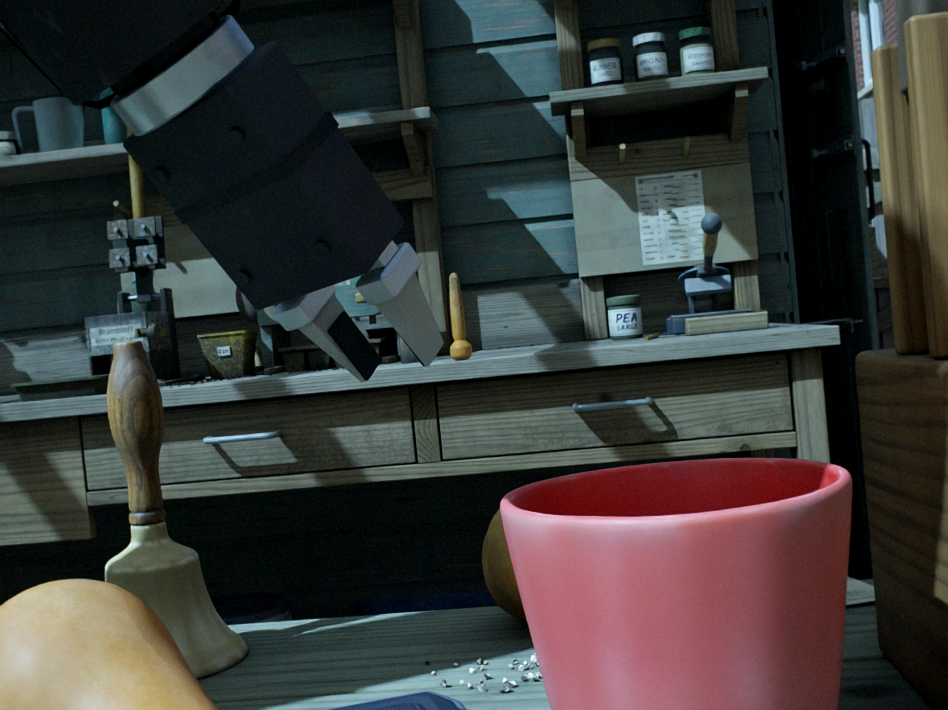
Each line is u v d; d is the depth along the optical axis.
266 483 1.761
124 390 0.533
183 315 2.252
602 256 2.165
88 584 0.337
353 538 2.352
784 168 2.230
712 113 2.238
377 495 2.340
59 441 1.791
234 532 2.374
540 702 0.443
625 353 1.663
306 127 0.431
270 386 1.717
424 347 0.477
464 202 2.294
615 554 0.298
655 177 2.148
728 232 2.140
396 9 2.150
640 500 0.394
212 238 0.466
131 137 0.447
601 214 2.162
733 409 1.685
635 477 0.395
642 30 2.250
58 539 1.799
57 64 0.401
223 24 0.419
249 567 2.374
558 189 2.275
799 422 1.672
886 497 0.426
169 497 1.777
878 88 0.397
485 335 2.269
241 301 2.177
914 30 0.356
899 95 0.395
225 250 0.468
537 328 2.258
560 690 0.327
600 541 0.299
